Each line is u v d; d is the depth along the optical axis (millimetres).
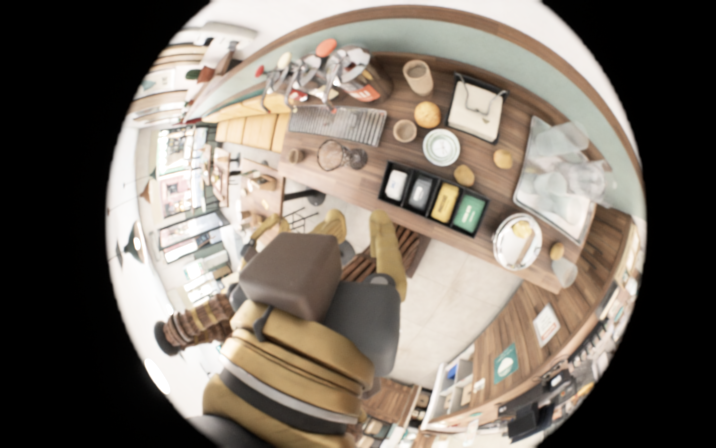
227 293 259
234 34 122
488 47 171
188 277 2474
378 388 96
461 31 163
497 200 398
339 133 524
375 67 304
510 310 1068
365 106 479
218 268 3706
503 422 492
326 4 136
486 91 295
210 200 3030
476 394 722
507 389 470
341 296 68
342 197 590
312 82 350
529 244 311
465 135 392
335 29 244
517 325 858
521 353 621
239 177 2527
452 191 412
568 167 259
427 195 448
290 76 342
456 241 472
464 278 1380
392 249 125
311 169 617
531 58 116
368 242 1681
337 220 168
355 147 528
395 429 1163
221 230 3669
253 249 302
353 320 57
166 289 1697
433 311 1577
